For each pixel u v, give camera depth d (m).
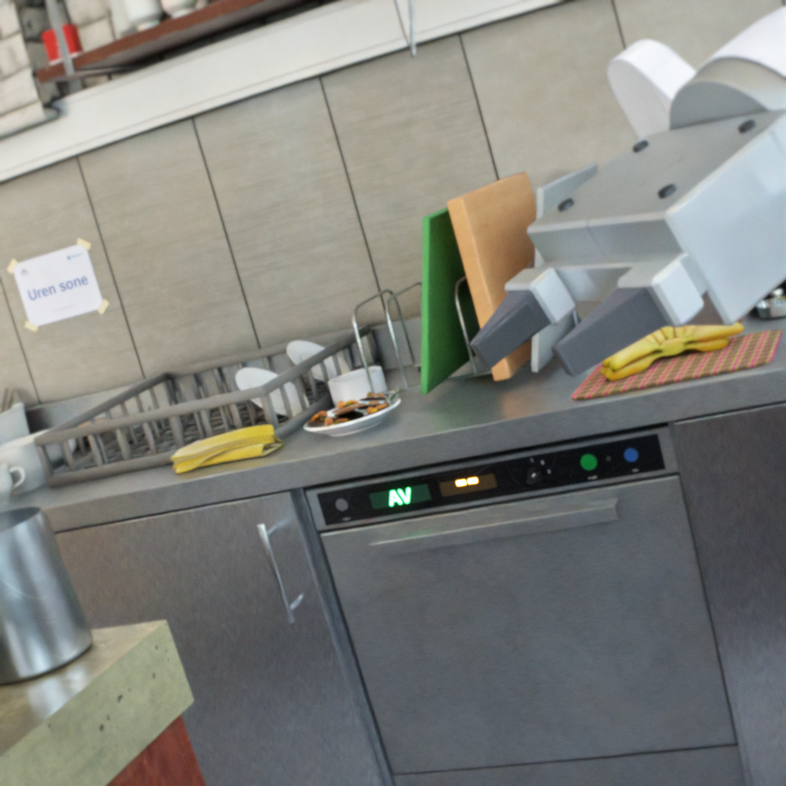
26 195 2.956
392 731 2.282
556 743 2.180
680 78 0.483
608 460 1.995
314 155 2.695
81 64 2.543
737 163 0.394
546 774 2.210
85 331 3.015
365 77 2.606
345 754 2.297
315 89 2.649
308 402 2.557
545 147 2.531
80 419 2.627
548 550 2.076
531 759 2.206
